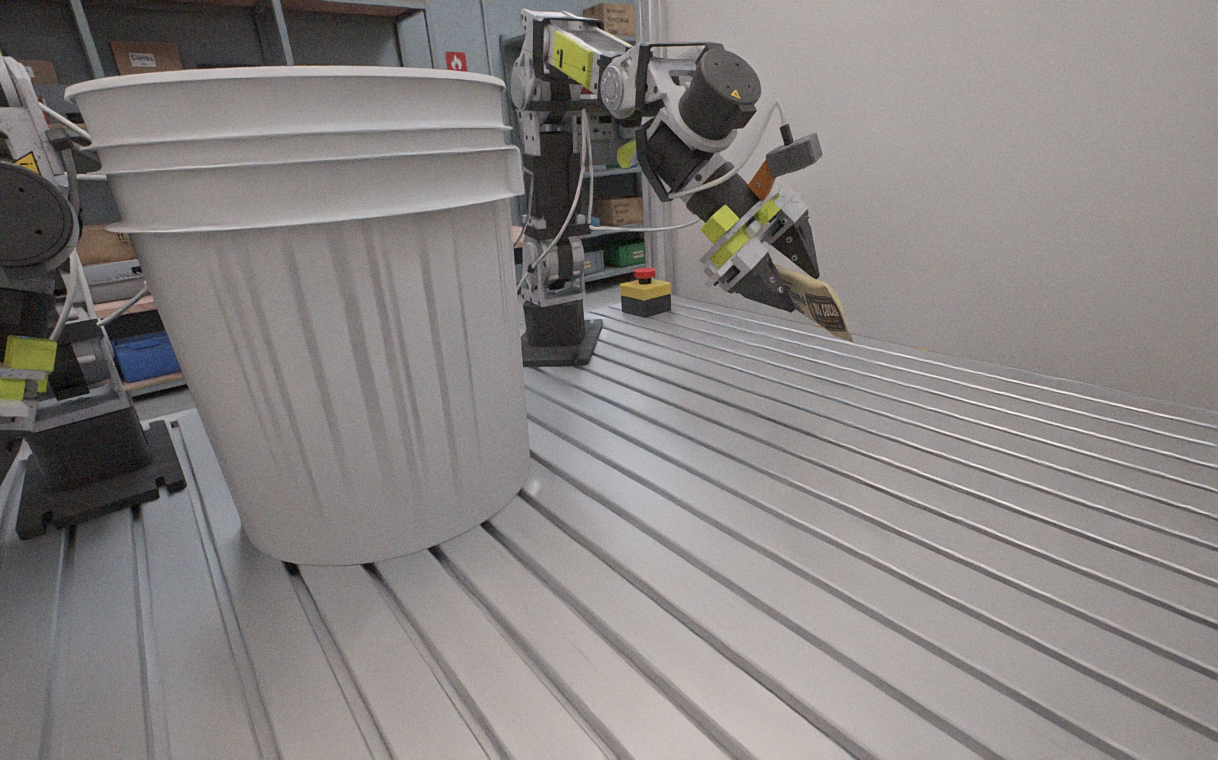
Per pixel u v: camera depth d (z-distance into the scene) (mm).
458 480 500
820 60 878
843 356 864
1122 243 668
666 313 1128
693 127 558
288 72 350
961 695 345
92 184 3127
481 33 4176
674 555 474
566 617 419
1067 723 329
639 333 1021
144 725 357
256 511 482
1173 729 319
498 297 502
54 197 370
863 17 816
